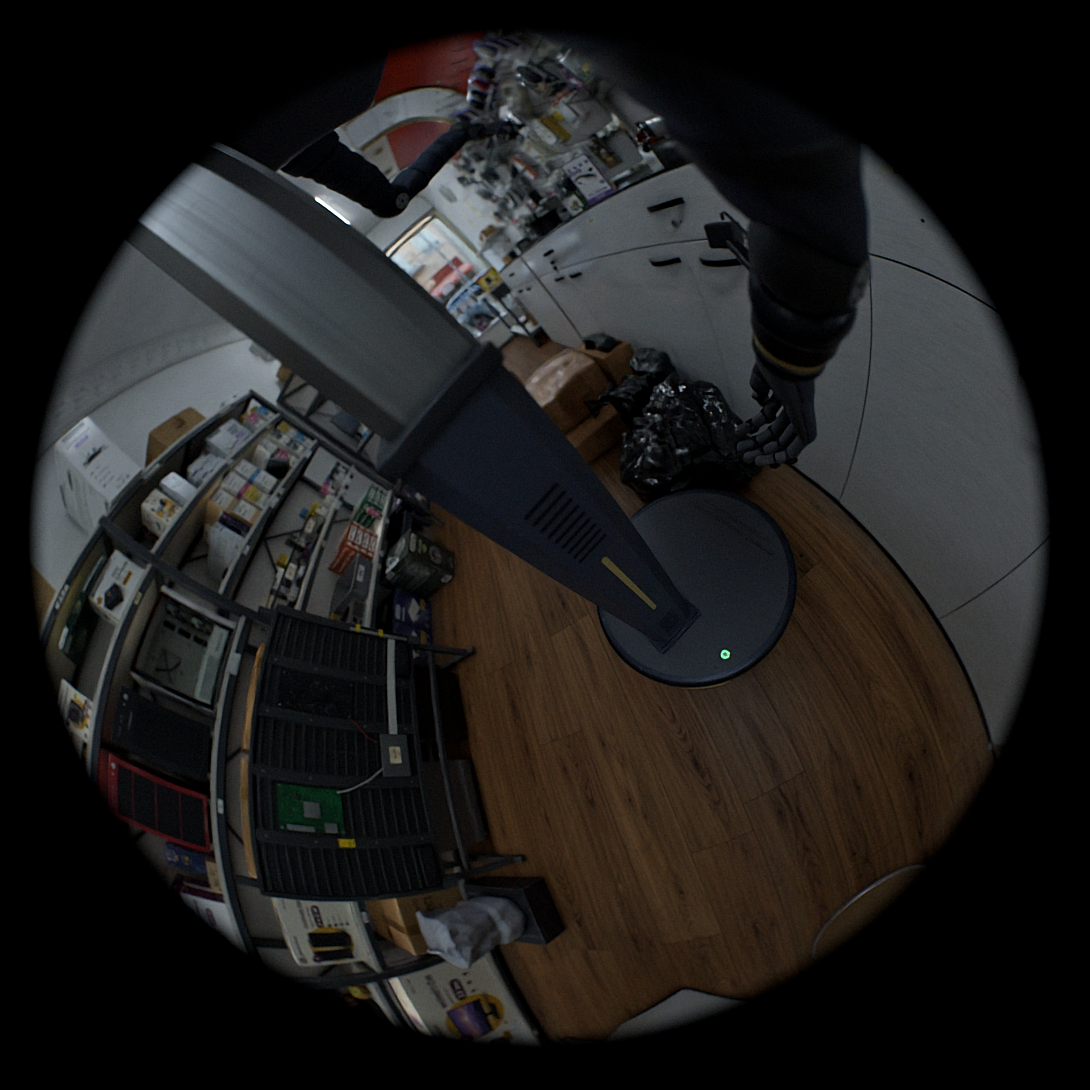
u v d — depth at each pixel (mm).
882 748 250
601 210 531
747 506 609
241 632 665
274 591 1101
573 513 247
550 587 1226
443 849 602
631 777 662
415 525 2488
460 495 193
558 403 1286
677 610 504
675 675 548
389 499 1970
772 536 539
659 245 522
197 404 1006
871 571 479
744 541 581
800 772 387
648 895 380
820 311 74
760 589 513
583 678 936
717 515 654
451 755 1080
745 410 808
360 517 1888
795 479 753
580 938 332
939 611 244
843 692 416
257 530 932
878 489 399
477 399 162
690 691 705
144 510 427
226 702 477
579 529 260
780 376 137
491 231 1915
